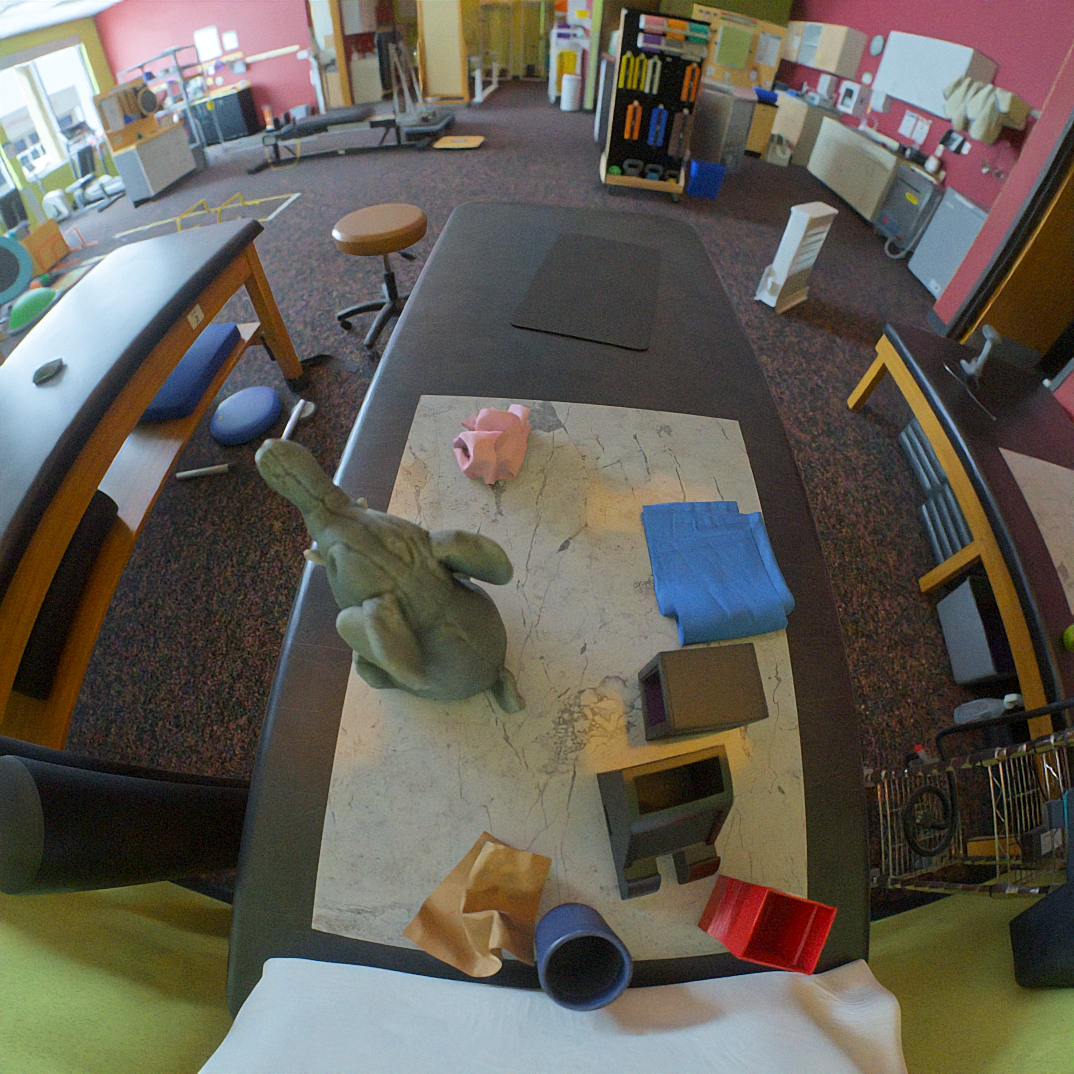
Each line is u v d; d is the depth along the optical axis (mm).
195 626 1285
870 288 2661
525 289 918
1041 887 385
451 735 474
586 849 416
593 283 934
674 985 317
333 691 494
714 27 3320
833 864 394
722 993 289
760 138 4244
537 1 6154
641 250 1041
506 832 424
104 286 1061
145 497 1142
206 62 4201
